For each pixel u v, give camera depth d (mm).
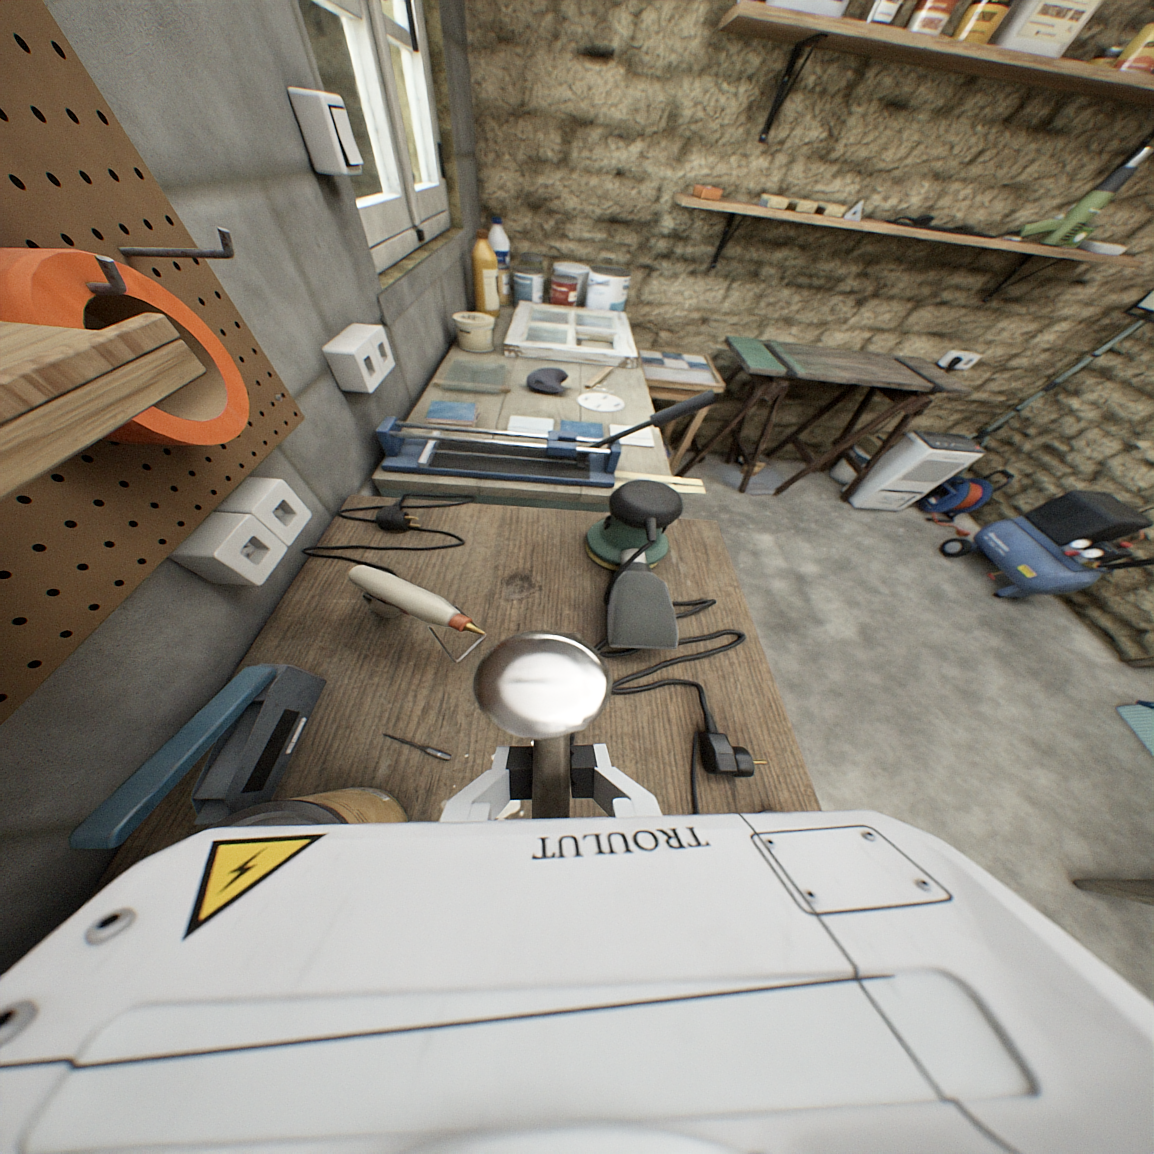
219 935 70
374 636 450
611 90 1107
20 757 248
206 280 300
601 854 88
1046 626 1692
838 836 93
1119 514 1433
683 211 1348
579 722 84
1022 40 944
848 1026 59
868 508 2175
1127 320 1656
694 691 444
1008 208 1336
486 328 1046
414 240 882
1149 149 1115
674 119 1168
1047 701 1435
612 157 1234
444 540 565
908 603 1703
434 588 505
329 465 567
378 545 545
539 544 579
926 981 65
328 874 83
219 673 401
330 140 448
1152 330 1608
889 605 1685
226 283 365
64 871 279
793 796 379
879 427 2201
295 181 447
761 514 2034
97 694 289
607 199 1330
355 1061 55
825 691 1370
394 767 362
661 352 1683
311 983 63
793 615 1591
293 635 441
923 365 1681
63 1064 53
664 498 457
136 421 205
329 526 561
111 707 300
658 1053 56
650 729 409
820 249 1451
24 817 253
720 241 1416
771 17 887
